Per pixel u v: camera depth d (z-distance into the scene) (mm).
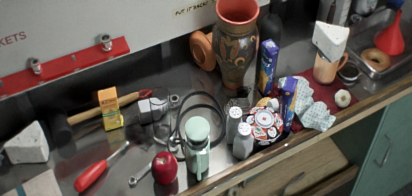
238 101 1261
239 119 1122
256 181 1600
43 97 1286
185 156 1088
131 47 1225
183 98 1290
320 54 1270
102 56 1126
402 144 1679
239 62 1198
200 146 1032
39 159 1118
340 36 1217
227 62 1205
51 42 1086
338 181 1585
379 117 1427
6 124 1216
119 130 1205
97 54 1131
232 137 1159
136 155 1149
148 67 1379
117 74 1356
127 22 1167
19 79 1066
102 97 1141
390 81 1348
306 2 1626
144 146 1169
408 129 1613
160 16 1212
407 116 1528
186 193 1044
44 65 1101
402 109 1465
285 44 1462
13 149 1087
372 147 1536
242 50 1175
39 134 1107
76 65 1102
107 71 1364
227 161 1139
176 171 1064
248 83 1335
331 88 1318
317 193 1549
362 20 1489
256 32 1201
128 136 1191
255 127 1129
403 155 1766
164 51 1432
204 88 1319
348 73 1347
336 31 1231
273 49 1185
